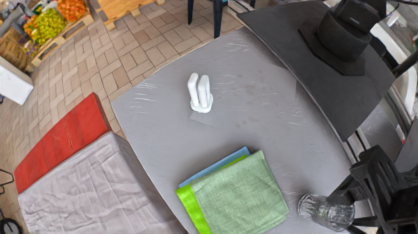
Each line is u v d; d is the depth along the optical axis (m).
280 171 0.266
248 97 0.316
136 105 0.324
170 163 0.282
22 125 1.257
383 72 0.275
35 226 0.251
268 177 0.258
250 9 0.356
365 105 0.248
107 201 0.286
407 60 0.291
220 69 0.341
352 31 0.216
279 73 0.332
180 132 0.300
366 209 0.216
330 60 0.276
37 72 1.529
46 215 0.267
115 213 0.277
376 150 0.099
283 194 0.252
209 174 0.254
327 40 0.269
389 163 0.093
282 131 0.290
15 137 1.212
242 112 0.306
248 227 0.227
